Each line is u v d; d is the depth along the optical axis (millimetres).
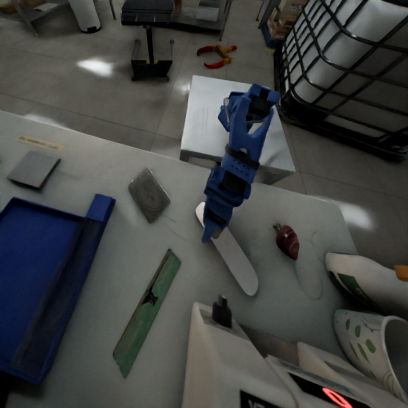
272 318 273
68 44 2231
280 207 383
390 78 989
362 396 168
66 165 418
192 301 281
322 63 1162
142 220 351
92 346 246
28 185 383
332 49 1093
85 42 2290
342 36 1031
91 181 397
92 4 2339
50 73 1817
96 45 2255
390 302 235
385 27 859
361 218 1058
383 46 877
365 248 957
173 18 2589
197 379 175
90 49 2180
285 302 286
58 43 2233
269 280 303
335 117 1318
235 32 2779
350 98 1132
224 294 288
